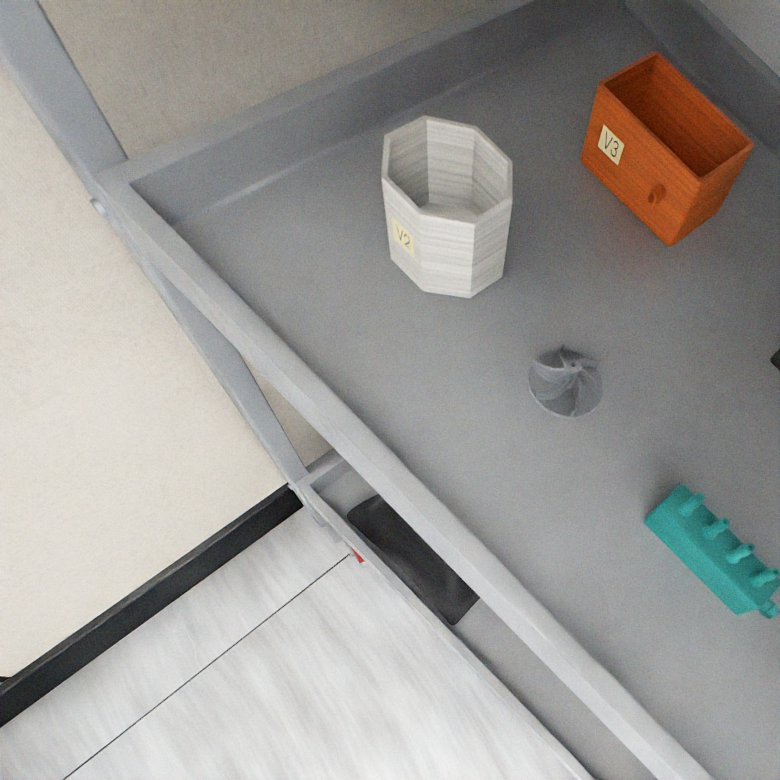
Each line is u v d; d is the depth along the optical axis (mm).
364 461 218
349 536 504
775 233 320
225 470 562
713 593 254
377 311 254
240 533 660
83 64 255
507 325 267
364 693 688
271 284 246
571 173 299
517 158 294
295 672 677
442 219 223
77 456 417
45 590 502
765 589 237
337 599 709
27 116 254
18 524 424
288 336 242
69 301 329
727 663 247
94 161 212
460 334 260
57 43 181
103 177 215
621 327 281
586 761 523
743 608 244
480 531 238
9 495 399
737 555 230
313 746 661
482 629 534
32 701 606
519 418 255
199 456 517
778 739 243
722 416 280
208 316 241
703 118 285
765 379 292
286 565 706
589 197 298
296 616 693
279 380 227
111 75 265
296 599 698
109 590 572
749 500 271
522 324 269
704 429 276
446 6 362
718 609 252
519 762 706
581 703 536
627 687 234
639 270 292
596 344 275
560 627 208
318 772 655
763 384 291
